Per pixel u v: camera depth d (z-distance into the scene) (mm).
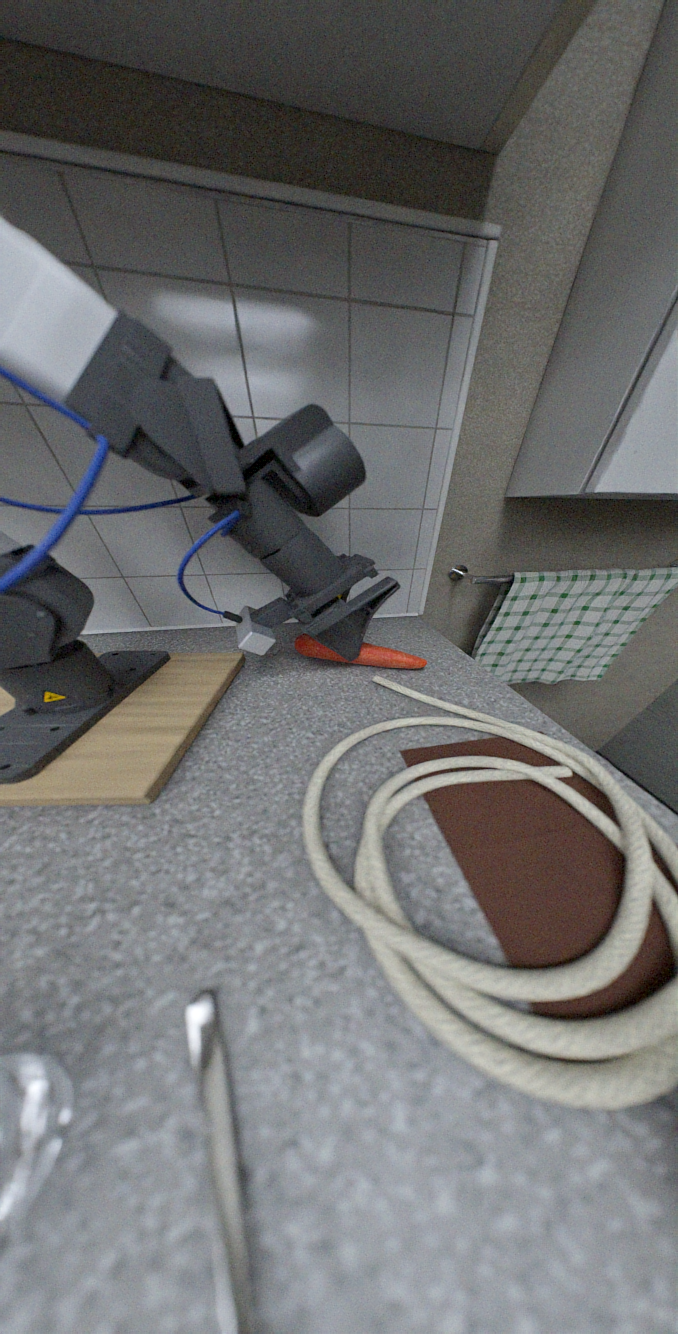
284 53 183
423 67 188
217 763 221
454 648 404
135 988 118
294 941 131
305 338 278
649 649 747
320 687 314
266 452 206
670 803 946
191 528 369
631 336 253
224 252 239
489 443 372
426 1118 93
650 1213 81
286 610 290
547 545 487
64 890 147
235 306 258
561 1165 87
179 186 216
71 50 183
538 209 257
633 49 216
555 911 141
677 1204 82
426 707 285
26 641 189
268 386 296
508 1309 71
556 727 260
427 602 523
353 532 409
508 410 352
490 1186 84
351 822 180
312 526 394
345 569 275
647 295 239
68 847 166
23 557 180
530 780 209
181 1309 71
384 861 161
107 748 216
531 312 299
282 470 211
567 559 514
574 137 236
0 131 192
